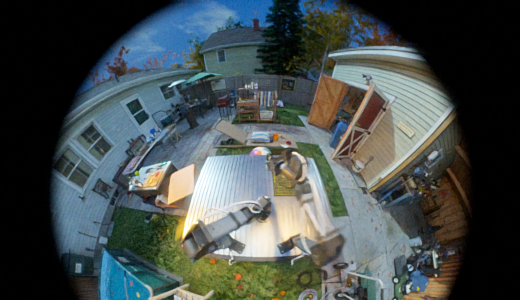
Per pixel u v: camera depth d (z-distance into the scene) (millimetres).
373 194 1855
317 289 1038
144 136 2206
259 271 1213
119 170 1479
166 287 731
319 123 3302
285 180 862
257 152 1448
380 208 1653
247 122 3240
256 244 627
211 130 3016
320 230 237
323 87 2028
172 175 998
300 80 3602
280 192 805
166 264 1102
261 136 1950
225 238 464
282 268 1233
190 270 1123
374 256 1145
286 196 792
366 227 1455
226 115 3303
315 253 269
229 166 936
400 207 1646
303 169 343
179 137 2998
